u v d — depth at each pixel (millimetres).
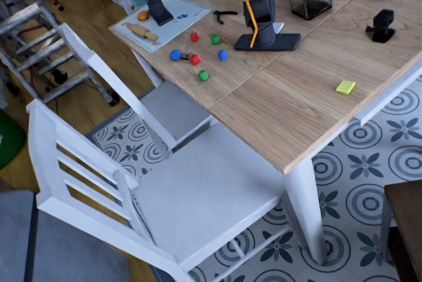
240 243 1393
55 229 1101
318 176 1477
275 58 920
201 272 1367
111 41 3228
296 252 1290
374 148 1475
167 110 1420
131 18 1460
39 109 857
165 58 1127
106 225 702
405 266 993
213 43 1067
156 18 1341
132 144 2070
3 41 2233
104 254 1329
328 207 1366
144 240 833
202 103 896
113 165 1078
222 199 1022
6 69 3017
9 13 2970
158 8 1323
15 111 2931
